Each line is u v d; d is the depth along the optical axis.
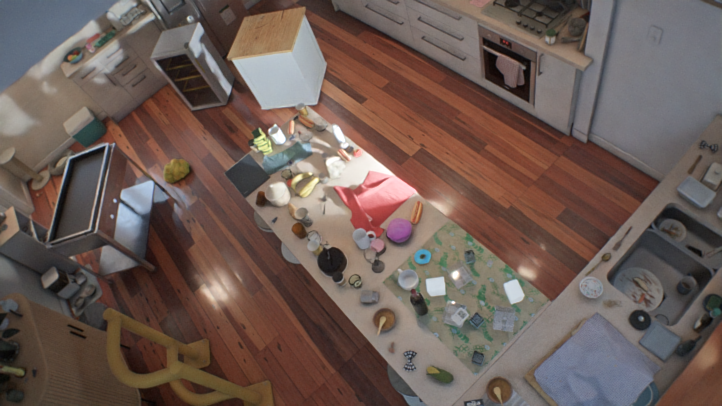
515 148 3.952
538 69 3.455
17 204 5.094
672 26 2.490
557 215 3.531
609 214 3.419
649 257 2.542
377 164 3.107
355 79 4.937
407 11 4.416
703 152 2.526
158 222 4.612
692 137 2.912
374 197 2.969
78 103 5.541
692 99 2.715
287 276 3.886
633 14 2.649
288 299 3.770
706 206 2.363
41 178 5.505
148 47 5.379
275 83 4.655
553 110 3.720
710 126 2.597
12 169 5.437
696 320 2.095
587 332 2.169
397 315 2.525
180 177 4.813
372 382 3.246
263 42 4.359
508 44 3.577
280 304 3.765
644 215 2.438
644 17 2.601
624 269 2.519
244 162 3.431
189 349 3.559
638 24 2.670
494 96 4.314
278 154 3.395
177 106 5.543
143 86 5.621
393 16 4.692
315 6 5.879
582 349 2.112
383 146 4.348
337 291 2.696
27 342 2.779
